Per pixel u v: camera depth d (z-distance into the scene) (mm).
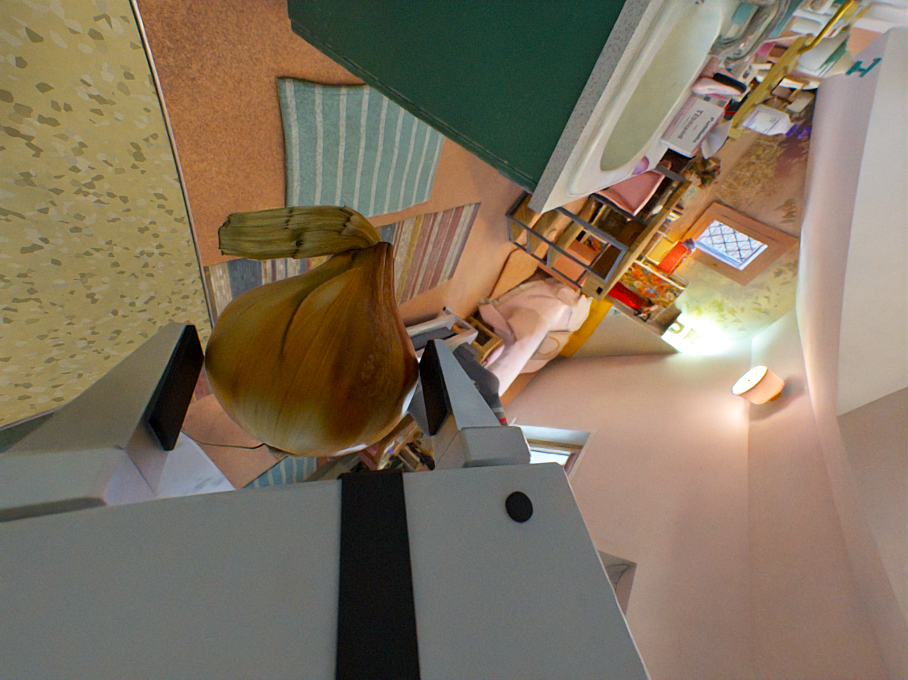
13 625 51
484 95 687
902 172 1498
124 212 173
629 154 976
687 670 1900
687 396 3857
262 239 117
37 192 152
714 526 2489
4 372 182
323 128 1210
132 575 56
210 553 59
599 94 575
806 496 2239
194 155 995
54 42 135
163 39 839
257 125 1063
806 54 1324
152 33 824
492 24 636
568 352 5562
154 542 58
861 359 1757
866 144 1512
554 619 68
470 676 60
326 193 1376
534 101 641
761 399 3147
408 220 1888
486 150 726
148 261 192
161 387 94
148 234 185
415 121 1502
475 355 2773
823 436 2310
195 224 1100
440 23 686
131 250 184
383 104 1329
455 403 115
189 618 54
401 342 126
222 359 106
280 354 102
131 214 175
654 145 1155
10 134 140
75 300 182
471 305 3652
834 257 1946
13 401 193
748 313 4468
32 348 183
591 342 5418
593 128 637
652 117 976
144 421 87
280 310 107
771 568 2103
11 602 52
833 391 1931
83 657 50
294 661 55
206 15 866
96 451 75
